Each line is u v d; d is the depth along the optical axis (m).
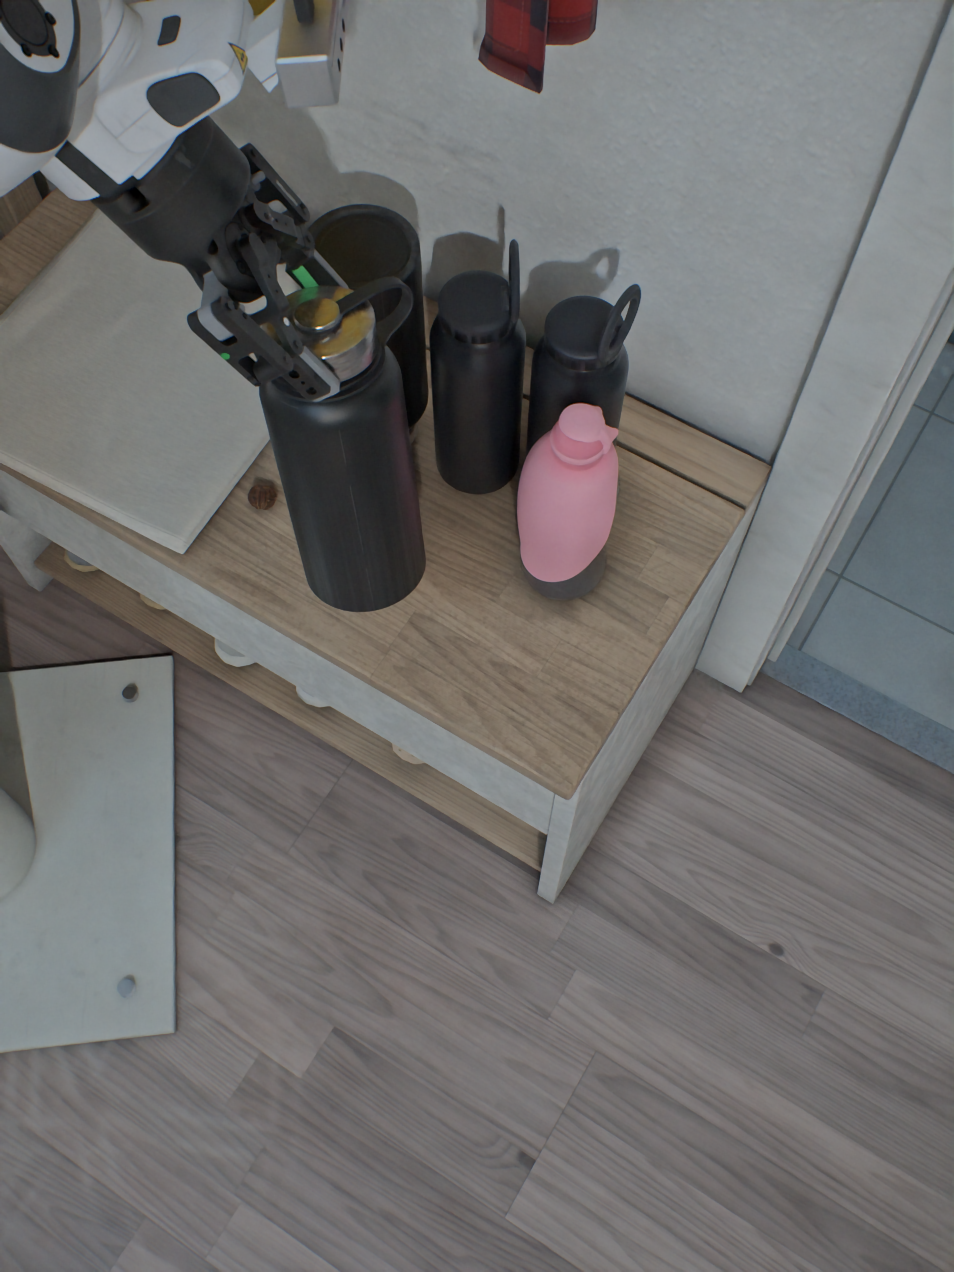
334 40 0.558
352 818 1.439
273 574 1.069
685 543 1.082
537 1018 1.340
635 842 1.426
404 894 1.400
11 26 0.479
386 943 1.376
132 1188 1.267
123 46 0.573
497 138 0.999
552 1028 1.335
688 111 0.873
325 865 1.414
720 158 0.890
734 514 1.095
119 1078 1.314
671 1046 1.327
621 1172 1.273
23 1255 1.240
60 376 1.154
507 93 0.954
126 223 0.634
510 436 1.041
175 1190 1.266
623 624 1.047
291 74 0.550
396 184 1.116
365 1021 1.339
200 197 0.627
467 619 1.050
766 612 1.324
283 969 1.363
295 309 0.737
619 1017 1.340
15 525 1.454
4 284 1.211
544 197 1.023
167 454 1.114
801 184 0.869
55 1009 1.332
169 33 0.576
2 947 1.361
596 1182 1.269
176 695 1.507
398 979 1.358
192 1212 1.257
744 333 1.021
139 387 1.148
